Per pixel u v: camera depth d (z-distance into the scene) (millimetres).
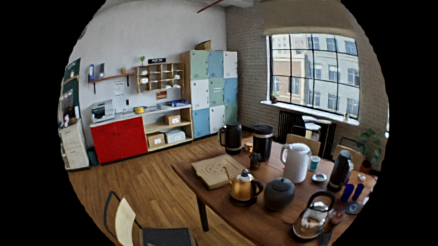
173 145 3220
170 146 3183
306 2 2038
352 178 835
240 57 3800
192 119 3374
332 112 2391
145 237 752
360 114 1810
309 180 965
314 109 2687
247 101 3914
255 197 823
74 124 1746
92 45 2034
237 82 3872
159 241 749
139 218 1385
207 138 3704
